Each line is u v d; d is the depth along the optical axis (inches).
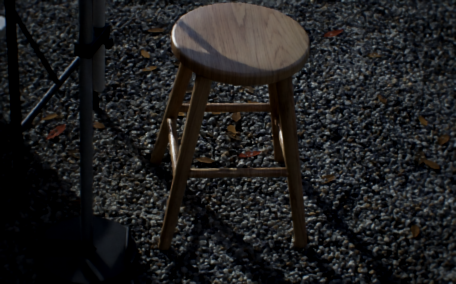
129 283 88.07
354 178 101.76
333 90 113.80
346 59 119.17
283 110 86.82
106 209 95.25
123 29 121.07
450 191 101.14
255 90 112.73
